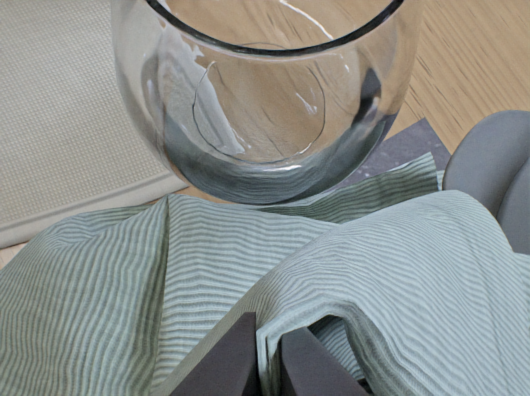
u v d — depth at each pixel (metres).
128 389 0.247
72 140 0.311
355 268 0.139
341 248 0.147
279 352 0.115
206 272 0.252
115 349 0.249
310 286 0.123
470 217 0.216
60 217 0.303
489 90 0.319
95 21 0.323
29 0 0.325
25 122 0.312
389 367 0.134
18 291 0.264
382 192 0.290
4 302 0.266
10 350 0.260
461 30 0.325
